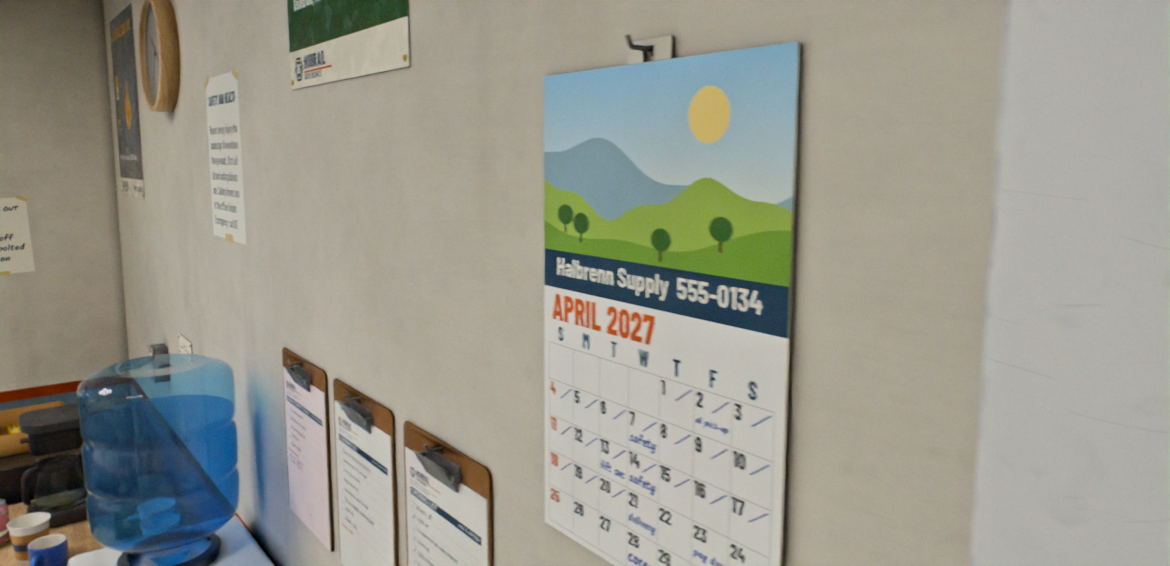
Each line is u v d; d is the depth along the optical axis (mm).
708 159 602
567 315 759
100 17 2933
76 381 2994
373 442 1169
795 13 536
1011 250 292
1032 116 282
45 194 2879
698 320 622
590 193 718
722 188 593
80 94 2916
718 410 612
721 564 620
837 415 534
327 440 1331
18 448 2494
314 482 1397
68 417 2208
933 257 472
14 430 2641
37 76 2831
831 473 541
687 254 626
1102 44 264
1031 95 282
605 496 732
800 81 537
